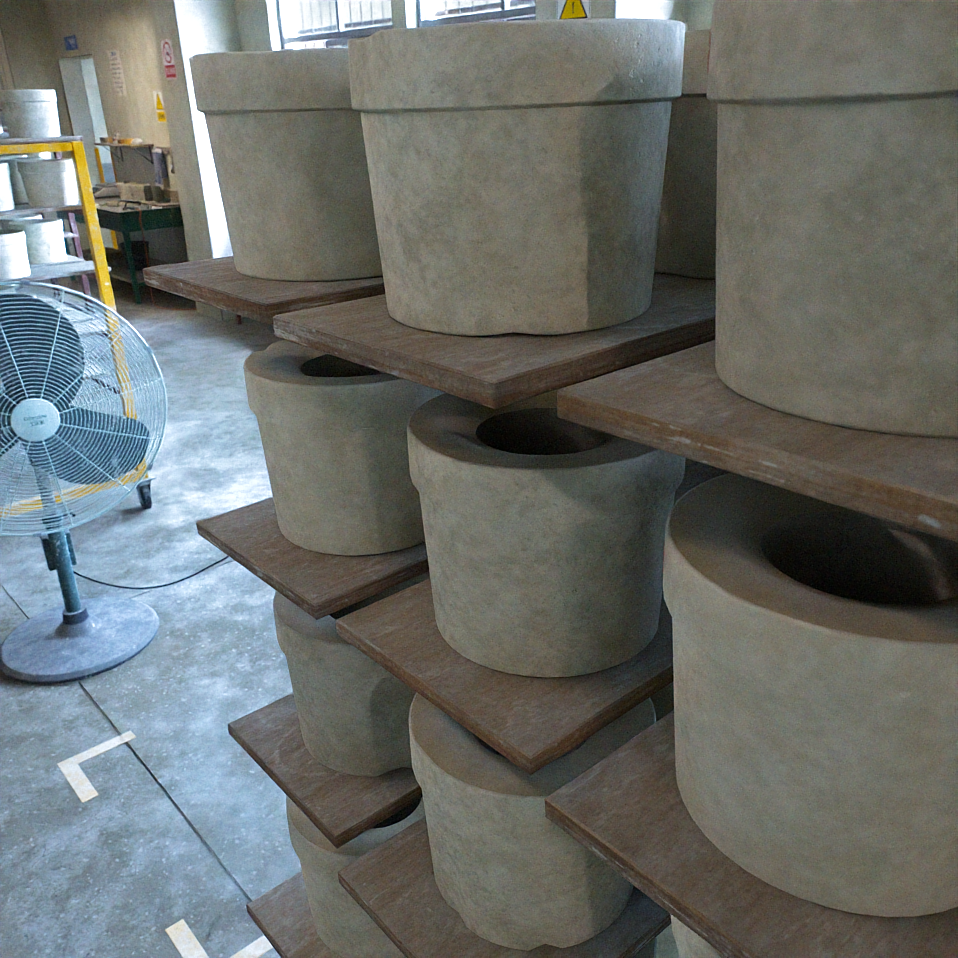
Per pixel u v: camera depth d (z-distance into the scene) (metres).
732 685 0.433
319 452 0.765
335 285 0.692
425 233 0.516
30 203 3.533
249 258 0.724
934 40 0.299
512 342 0.516
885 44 0.307
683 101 0.623
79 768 2.477
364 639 0.684
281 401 0.753
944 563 0.482
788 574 0.522
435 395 0.772
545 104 0.466
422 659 0.656
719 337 0.428
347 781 0.895
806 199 0.348
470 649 0.645
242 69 0.647
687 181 0.643
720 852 0.483
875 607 0.403
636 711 0.724
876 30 0.307
